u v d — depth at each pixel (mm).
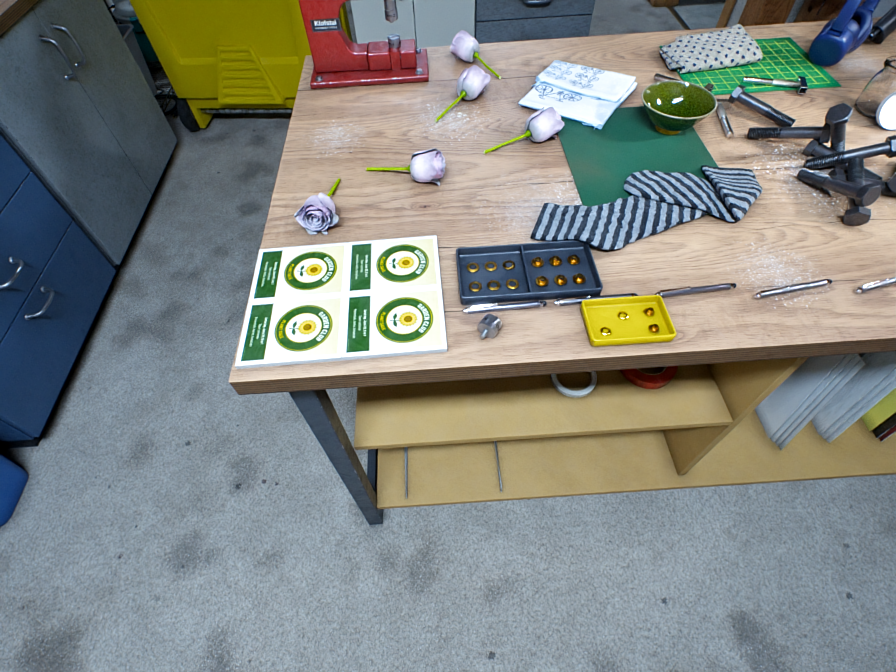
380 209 818
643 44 1125
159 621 1243
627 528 1331
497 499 1266
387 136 945
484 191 835
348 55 1047
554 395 1069
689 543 1302
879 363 1083
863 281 686
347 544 1335
